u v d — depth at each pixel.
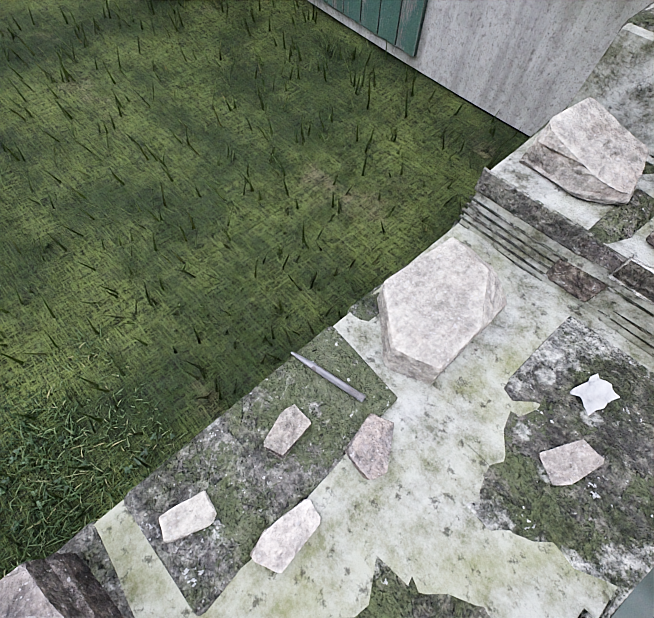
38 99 1.502
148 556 0.439
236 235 1.218
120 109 1.485
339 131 1.436
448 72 1.488
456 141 1.394
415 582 0.425
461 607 0.416
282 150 1.392
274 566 0.417
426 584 0.424
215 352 1.027
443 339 0.490
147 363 1.014
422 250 1.178
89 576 0.420
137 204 1.275
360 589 0.423
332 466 0.475
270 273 1.142
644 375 0.527
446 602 0.418
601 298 0.544
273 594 0.420
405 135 1.412
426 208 1.254
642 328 0.528
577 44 1.153
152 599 0.421
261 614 0.414
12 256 1.180
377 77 1.575
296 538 0.432
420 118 1.451
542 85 1.278
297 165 1.358
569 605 0.419
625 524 0.448
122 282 1.138
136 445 0.922
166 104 1.501
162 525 0.432
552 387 0.521
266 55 1.642
